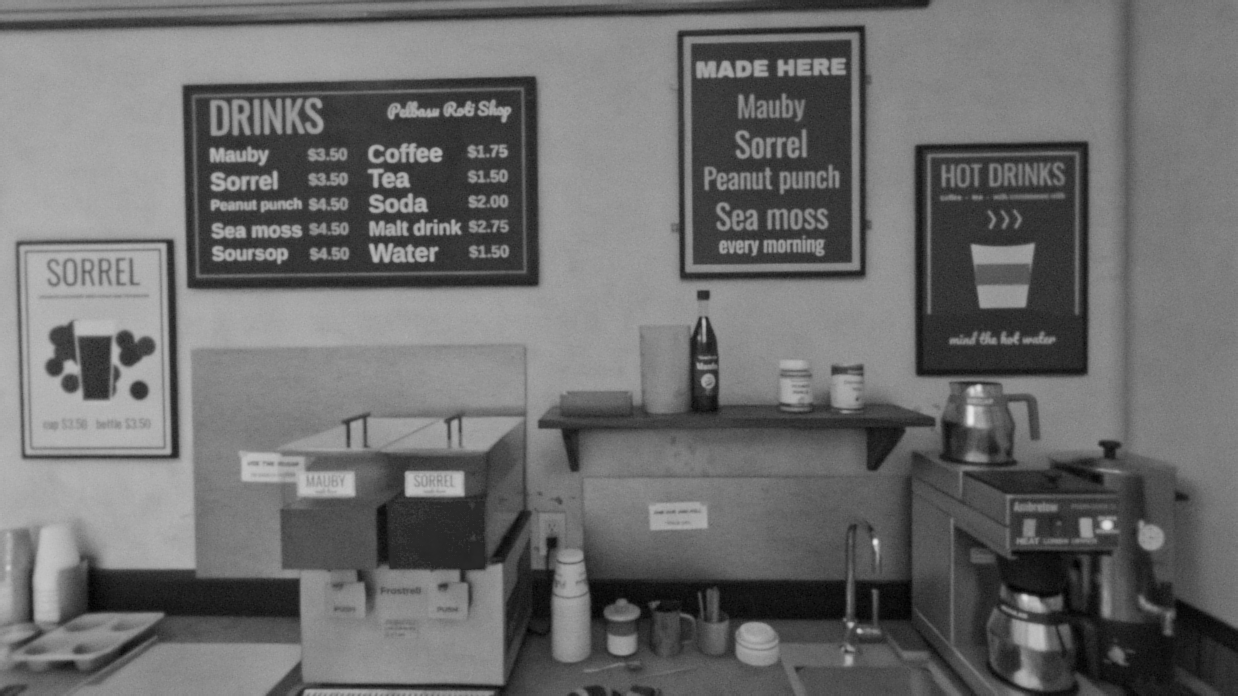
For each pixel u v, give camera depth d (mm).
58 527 1647
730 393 1681
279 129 1688
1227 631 1362
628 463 1694
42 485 1749
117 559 1746
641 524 1689
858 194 1647
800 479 1673
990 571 1406
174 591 1724
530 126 1666
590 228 1685
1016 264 1635
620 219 1682
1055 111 1640
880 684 1435
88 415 1725
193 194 1699
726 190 1658
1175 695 1285
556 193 1687
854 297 1666
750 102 1652
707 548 1684
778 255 1657
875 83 1654
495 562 1312
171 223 1723
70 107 1726
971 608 1409
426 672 1325
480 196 1674
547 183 1687
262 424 1718
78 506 1746
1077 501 1182
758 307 1675
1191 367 1448
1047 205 1630
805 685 1434
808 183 1651
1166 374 1517
